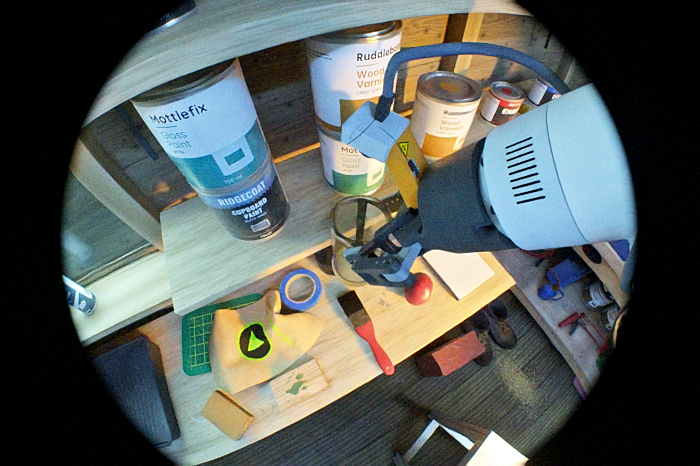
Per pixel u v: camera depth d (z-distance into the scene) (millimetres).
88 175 298
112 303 430
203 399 548
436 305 656
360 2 148
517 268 1389
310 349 608
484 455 608
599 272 857
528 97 558
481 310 1327
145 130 341
